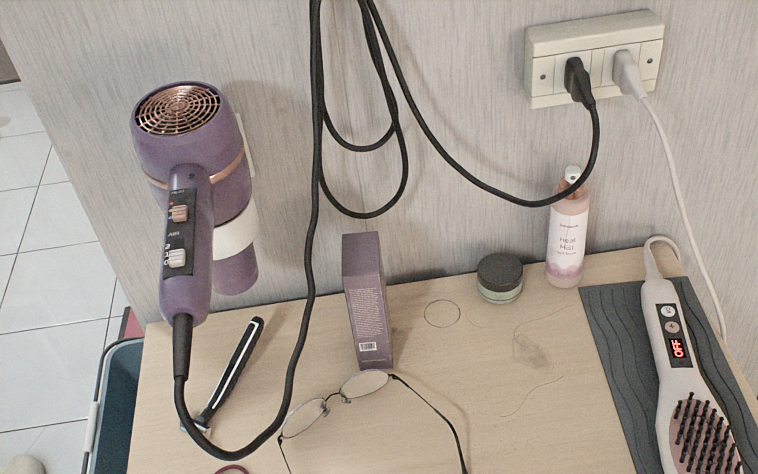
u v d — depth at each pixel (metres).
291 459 0.765
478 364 0.825
